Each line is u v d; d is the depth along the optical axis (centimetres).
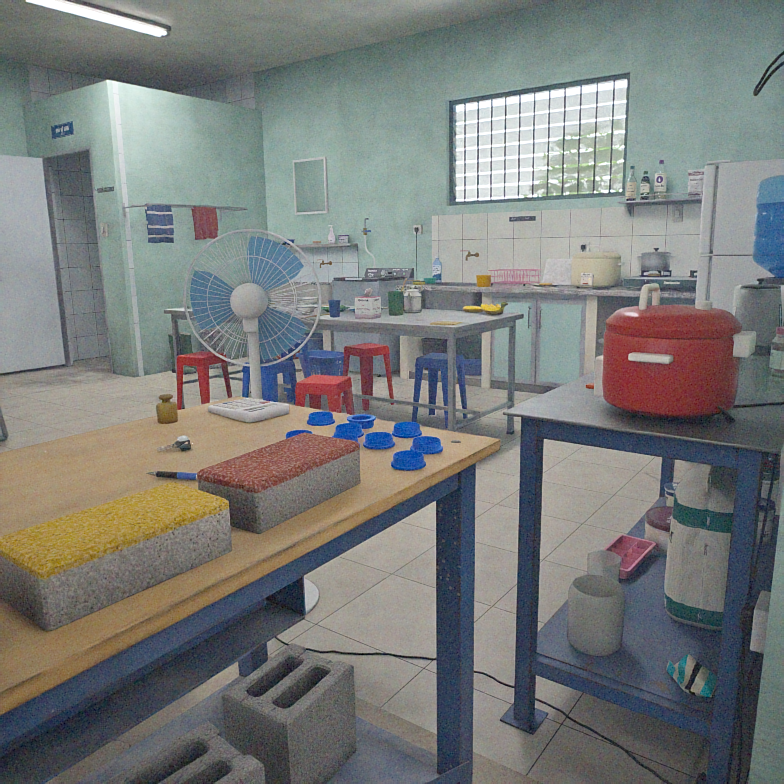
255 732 115.4
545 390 524.9
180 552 67.0
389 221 647.4
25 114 661.2
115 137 587.8
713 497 160.8
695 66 472.1
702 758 150.8
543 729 161.3
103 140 593.3
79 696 58.6
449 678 118.4
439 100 593.6
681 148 487.0
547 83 535.3
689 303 502.7
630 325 134.6
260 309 194.5
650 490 317.4
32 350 667.4
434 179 610.6
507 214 573.8
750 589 128.3
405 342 592.5
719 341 129.5
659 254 473.3
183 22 553.7
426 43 591.0
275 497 78.2
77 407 510.2
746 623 124.0
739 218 310.2
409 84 608.2
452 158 601.8
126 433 120.4
